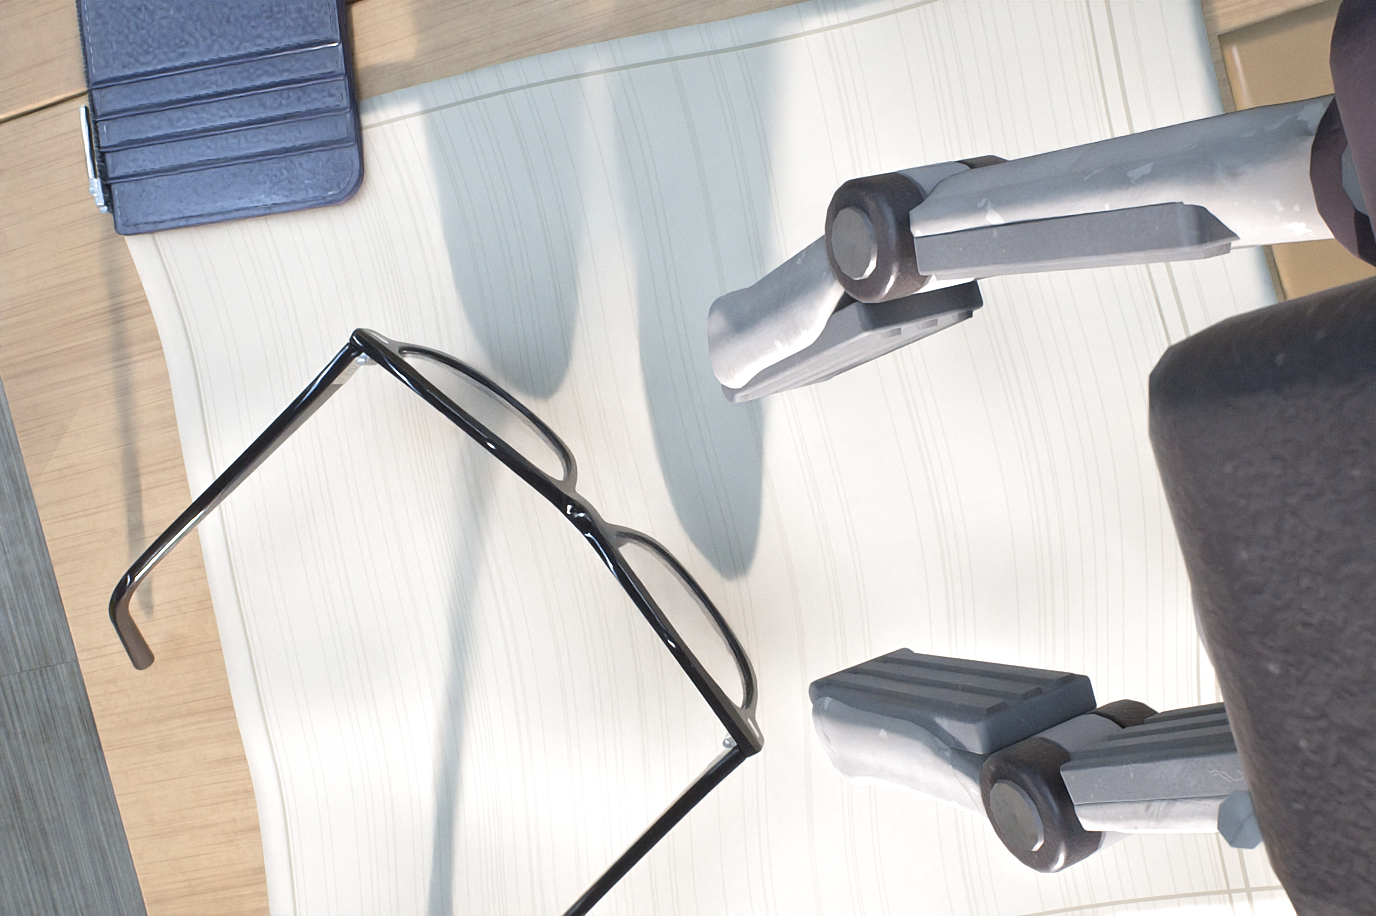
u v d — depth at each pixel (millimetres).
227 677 337
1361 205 59
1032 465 285
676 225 296
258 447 282
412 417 315
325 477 323
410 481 318
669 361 300
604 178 299
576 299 303
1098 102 273
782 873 309
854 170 286
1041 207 83
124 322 332
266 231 320
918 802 299
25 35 329
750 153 291
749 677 290
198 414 328
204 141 316
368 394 317
